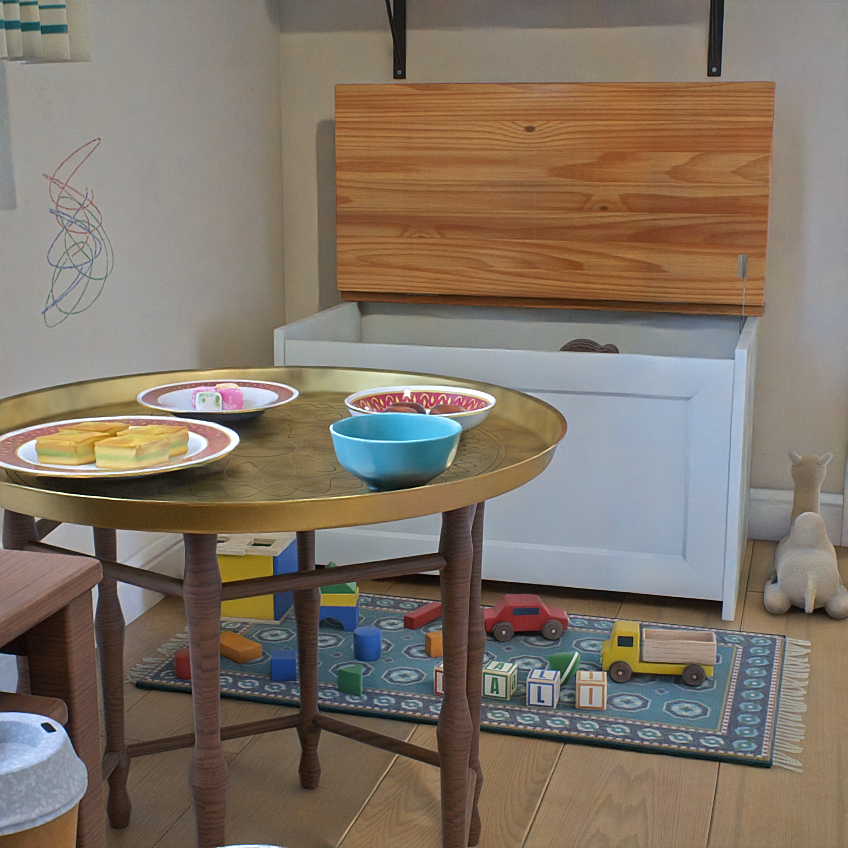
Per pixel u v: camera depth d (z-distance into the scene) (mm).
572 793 1612
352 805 1584
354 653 1991
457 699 1219
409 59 2590
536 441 1344
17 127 1799
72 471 1148
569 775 1656
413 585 2329
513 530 2240
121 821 1528
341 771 1666
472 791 1429
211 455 1198
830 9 2377
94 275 2015
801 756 1706
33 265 1856
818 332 2493
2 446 1235
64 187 1918
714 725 1775
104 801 1593
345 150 2535
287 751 1718
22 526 1221
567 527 2215
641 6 2459
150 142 2160
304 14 2626
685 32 2448
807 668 1979
